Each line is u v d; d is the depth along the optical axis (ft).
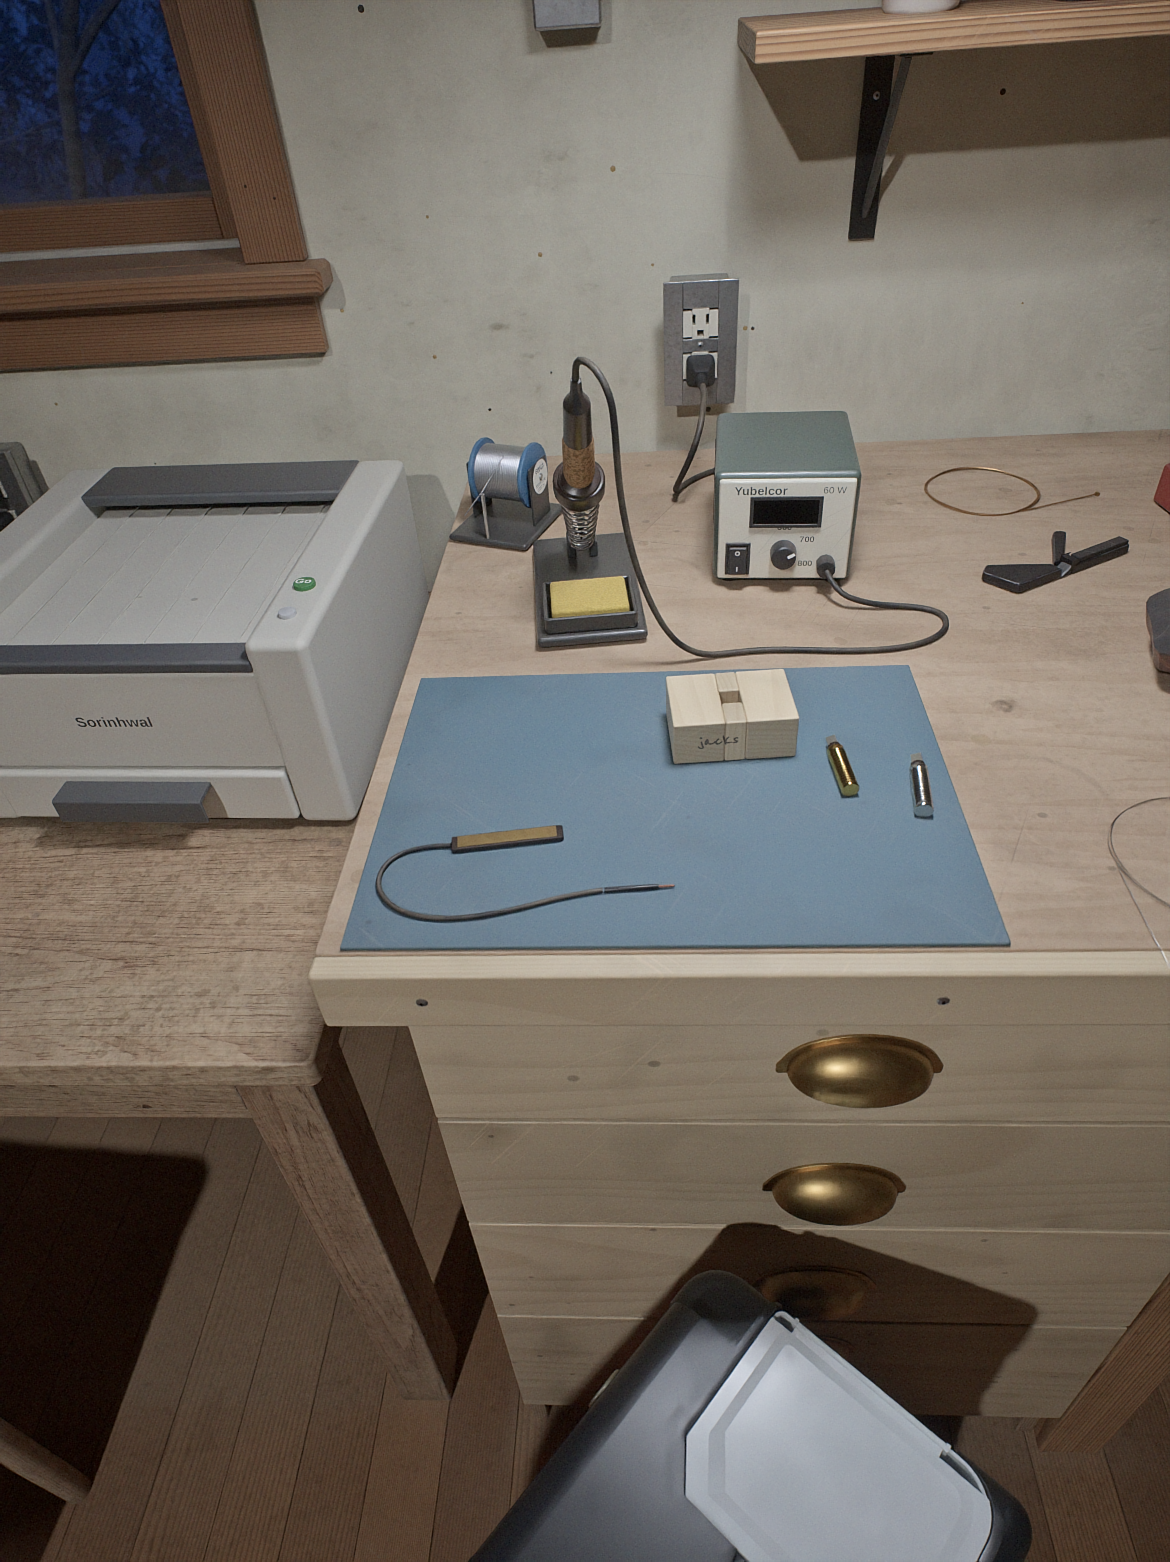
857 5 2.633
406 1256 3.213
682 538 2.899
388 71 2.771
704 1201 2.441
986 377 3.247
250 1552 3.505
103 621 2.720
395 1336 3.415
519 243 3.043
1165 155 2.825
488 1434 3.739
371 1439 3.750
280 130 2.874
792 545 2.538
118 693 2.550
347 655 2.706
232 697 2.529
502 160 2.901
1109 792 1.959
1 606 2.793
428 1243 4.309
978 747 2.090
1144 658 2.298
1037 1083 2.045
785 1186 2.318
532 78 2.768
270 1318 4.110
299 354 3.290
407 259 3.086
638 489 3.177
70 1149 4.764
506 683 2.364
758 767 2.069
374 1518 3.559
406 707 2.330
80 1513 3.626
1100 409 3.300
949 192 2.907
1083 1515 3.440
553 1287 2.815
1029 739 2.099
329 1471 3.679
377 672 2.970
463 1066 2.092
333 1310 4.119
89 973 2.446
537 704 2.290
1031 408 3.307
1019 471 3.105
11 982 2.439
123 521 3.206
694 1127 2.215
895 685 2.261
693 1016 1.752
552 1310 2.924
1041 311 3.109
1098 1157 2.227
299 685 2.479
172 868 2.716
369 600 2.893
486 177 2.931
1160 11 2.185
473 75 2.769
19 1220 4.505
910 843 1.871
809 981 1.674
